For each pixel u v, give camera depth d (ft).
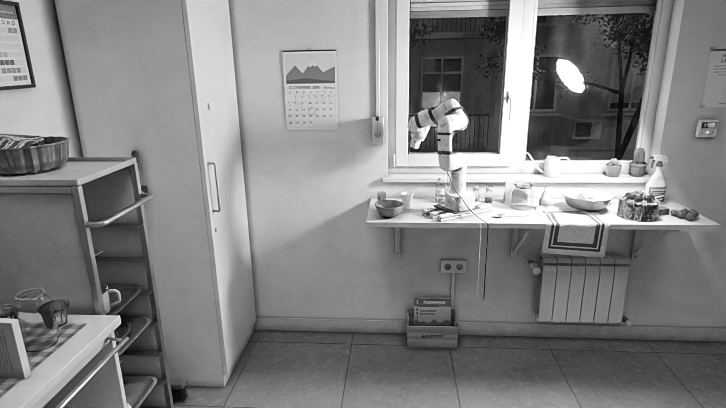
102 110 7.422
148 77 7.228
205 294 8.204
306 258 10.014
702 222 7.844
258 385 8.743
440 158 7.981
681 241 9.349
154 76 7.217
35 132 6.726
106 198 6.153
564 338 10.033
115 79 7.272
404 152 9.505
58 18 7.077
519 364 9.213
